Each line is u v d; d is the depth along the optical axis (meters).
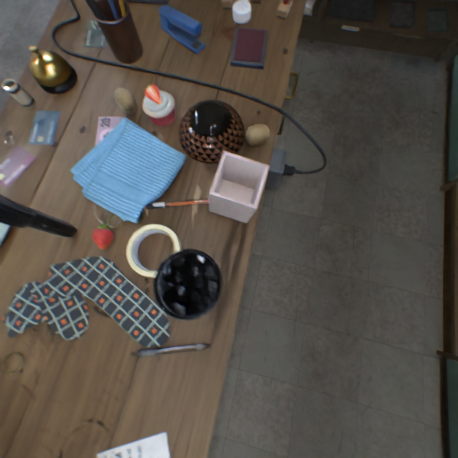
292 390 1.212
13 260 0.461
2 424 0.397
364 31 1.617
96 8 0.474
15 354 0.421
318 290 1.329
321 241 1.396
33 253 0.464
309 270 1.356
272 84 0.556
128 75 0.566
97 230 0.439
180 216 0.480
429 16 1.611
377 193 1.466
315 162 1.521
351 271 1.353
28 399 0.405
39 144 0.522
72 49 0.585
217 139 0.469
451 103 1.590
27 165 0.509
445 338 1.251
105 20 0.498
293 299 1.318
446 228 1.390
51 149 0.519
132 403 0.401
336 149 1.542
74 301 0.438
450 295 1.275
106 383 0.408
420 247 1.383
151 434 0.390
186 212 0.481
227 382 1.223
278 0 0.618
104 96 0.552
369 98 1.634
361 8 1.639
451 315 1.216
